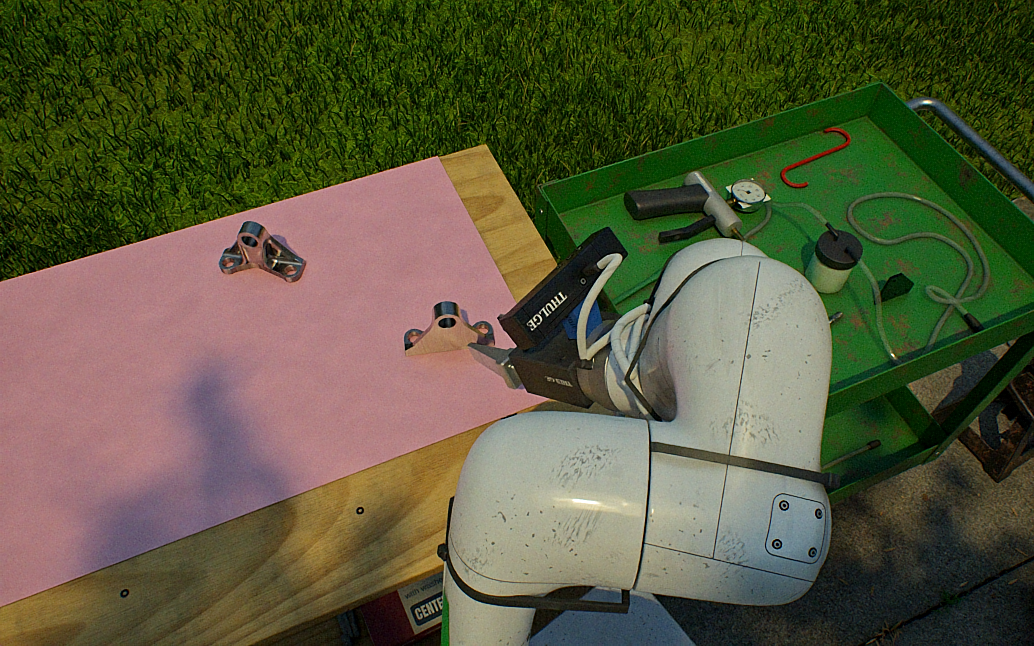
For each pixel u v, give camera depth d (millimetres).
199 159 2105
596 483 352
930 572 1515
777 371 357
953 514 1582
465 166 1029
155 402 824
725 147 1286
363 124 2227
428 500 765
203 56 2368
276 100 2291
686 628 1452
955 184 1249
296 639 1245
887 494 1605
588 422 376
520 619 386
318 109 2261
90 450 792
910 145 1309
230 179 2110
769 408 354
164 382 838
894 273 1178
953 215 1247
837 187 1281
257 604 707
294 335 873
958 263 1190
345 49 2401
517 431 372
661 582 358
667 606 1474
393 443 799
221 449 793
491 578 365
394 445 797
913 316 1133
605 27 2517
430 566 728
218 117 2218
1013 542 1550
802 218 1241
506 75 2324
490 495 360
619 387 619
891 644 1438
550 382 689
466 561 370
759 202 1216
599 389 639
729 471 351
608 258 616
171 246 946
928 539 1552
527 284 918
